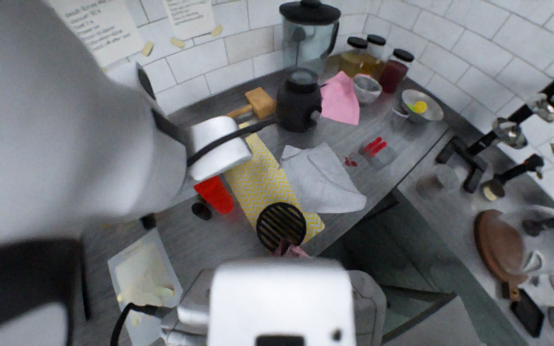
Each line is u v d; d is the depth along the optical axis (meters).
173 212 0.454
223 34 0.499
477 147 0.499
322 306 0.061
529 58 0.333
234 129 0.176
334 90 0.733
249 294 0.064
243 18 0.492
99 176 0.053
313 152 0.533
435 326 0.307
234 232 0.430
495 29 0.377
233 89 0.650
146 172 0.078
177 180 0.115
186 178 0.161
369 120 0.647
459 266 0.377
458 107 0.606
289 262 0.075
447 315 0.316
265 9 0.504
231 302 0.063
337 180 0.487
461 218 0.430
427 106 0.663
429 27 0.554
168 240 0.413
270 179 0.507
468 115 0.583
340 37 0.777
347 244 1.037
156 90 0.506
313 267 0.071
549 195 0.381
